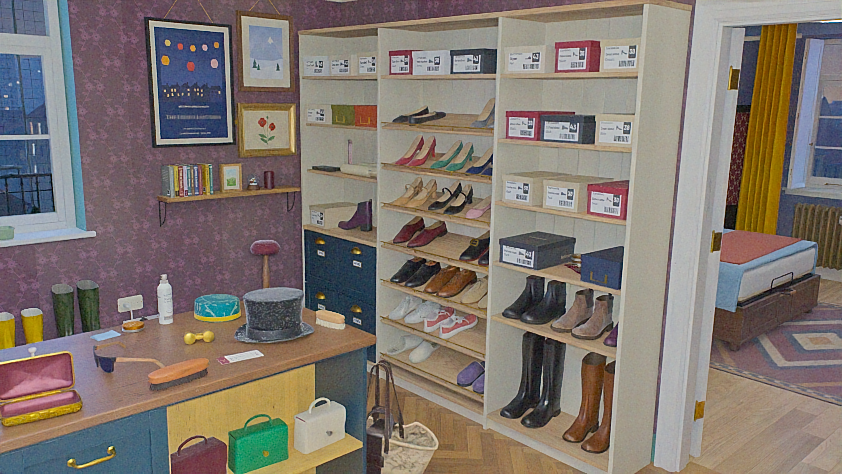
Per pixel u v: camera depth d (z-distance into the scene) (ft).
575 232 11.825
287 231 15.743
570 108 11.601
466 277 13.203
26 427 5.915
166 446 6.705
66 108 12.753
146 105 13.191
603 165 11.279
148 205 13.508
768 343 17.052
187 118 13.727
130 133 13.072
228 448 7.866
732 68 10.234
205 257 14.483
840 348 16.824
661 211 10.342
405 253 13.446
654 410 11.186
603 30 10.994
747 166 23.997
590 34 11.168
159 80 13.247
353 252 14.394
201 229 14.326
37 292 12.418
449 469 11.041
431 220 14.353
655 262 10.460
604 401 11.264
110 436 6.319
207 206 14.337
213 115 14.082
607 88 11.062
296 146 15.447
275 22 14.703
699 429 11.439
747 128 24.202
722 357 16.056
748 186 24.204
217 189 14.429
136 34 12.876
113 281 13.283
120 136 12.958
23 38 12.132
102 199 12.915
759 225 23.859
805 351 16.566
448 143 13.735
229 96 14.255
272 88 14.862
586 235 11.673
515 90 11.494
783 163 23.979
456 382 13.051
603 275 10.279
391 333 14.536
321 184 15.948
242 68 14.330
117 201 13.102
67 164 12.902
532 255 11.191
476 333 13.101
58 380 6.452
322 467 9.274
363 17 15.285
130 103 12.989
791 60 22.776
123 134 12.989
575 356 12.138
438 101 13.795
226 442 8.396
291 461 8.073
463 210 12.776
